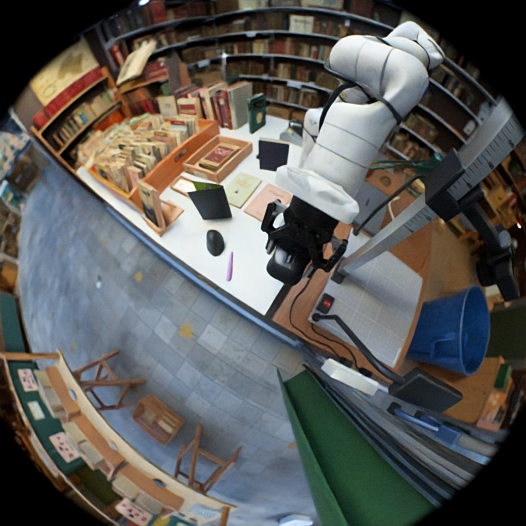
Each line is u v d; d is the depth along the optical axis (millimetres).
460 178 101
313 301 599
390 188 751
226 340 1279
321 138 141
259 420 1075
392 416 190
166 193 715
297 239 262
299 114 1845
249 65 1309
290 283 306
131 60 444
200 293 1387
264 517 561
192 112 754
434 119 811
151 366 1207
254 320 1315
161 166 617
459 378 557
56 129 481
